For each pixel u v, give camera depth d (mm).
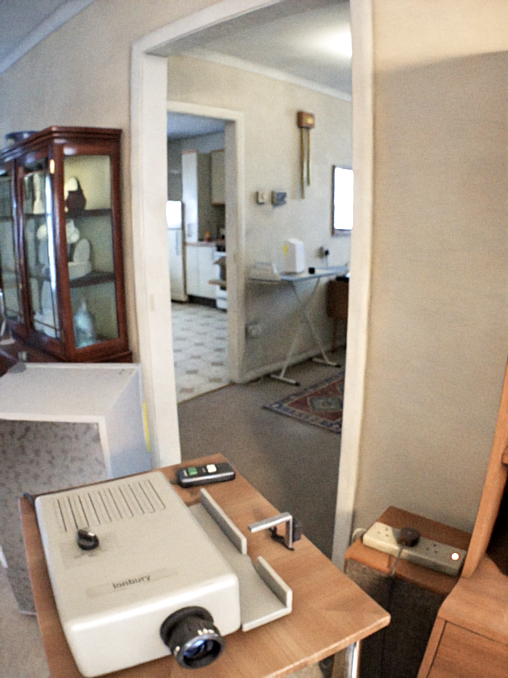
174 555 502
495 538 906
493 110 929
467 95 959
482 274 1042
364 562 1074
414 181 1103
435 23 954
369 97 1107
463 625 707
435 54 979
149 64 1705
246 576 579
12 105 2640
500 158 949
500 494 816
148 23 1620
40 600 533
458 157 1015
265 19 1369
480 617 701
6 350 2068
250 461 2698
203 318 6079
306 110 3860
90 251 2153
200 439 2953
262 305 3904
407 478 1290
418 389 1217
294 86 3692
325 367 4266
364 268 1234
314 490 2406
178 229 6696
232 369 3877
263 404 3484
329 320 4673
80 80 2020
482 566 828
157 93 1768
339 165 4351
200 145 6944
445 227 1078
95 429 1262
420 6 964
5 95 2711
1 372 2188
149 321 1977
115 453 1338
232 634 507
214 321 5923
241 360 3819
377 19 1047
